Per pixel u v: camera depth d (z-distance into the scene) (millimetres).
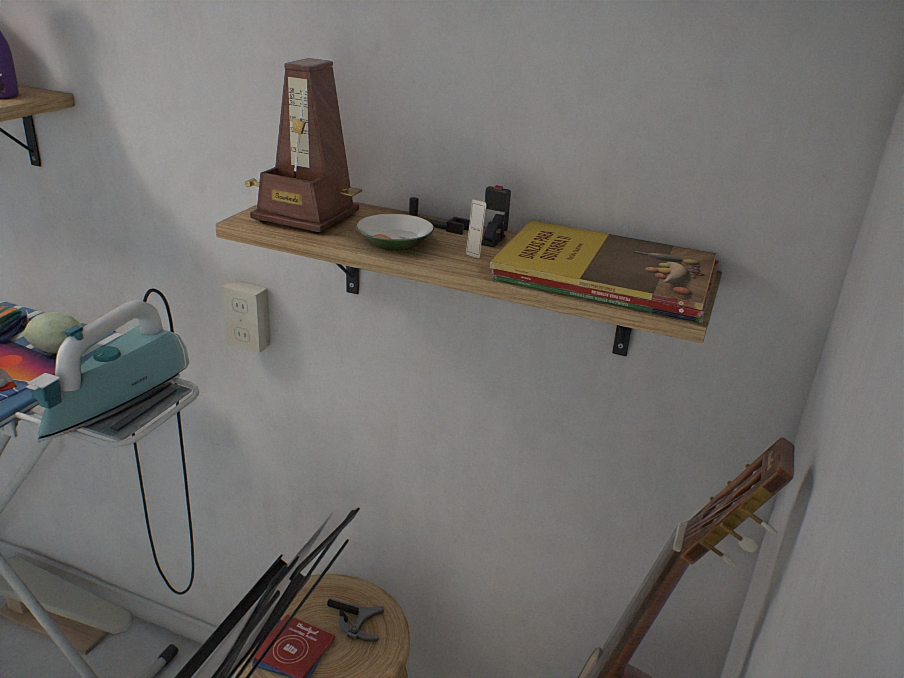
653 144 1066
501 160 1157
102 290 1587
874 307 781
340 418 1486
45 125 1463
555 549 1419
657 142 1063
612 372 1230
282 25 1200
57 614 1989
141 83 1343
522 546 1446
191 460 1699
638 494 1305
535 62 1081
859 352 804
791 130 996
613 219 1130
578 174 1122
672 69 1019
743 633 1211
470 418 1371
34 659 1884
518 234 1104
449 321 1305
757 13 957
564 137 1108
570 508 1369
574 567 1420
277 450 1586
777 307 1093
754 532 1252
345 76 1195
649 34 1012
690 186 1070
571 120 1094
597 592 1424
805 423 1080
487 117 1138
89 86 1387
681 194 1079
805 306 1078
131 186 1445
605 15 1023
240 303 1414
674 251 1080
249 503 1685
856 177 990
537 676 1570
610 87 1057
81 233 1543
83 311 1634
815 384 1074
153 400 1318
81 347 1213
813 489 884
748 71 987
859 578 585
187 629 1950
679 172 1068
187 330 1543
